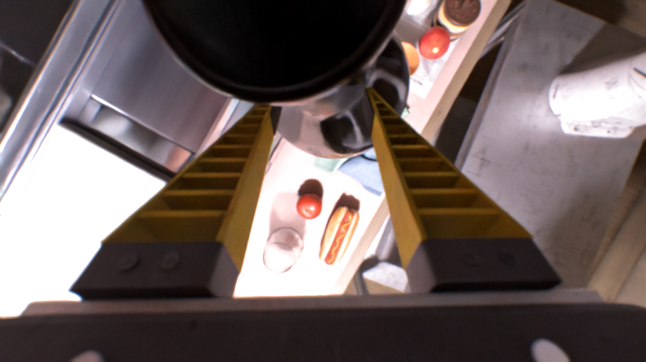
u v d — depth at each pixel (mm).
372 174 582
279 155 606
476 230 81
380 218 614
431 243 66
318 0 130
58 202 248
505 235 75
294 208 609
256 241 610
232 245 72
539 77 573
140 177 249
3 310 250
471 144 580
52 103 256
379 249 1145
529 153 576
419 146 102
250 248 610
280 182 608
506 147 575
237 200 77
